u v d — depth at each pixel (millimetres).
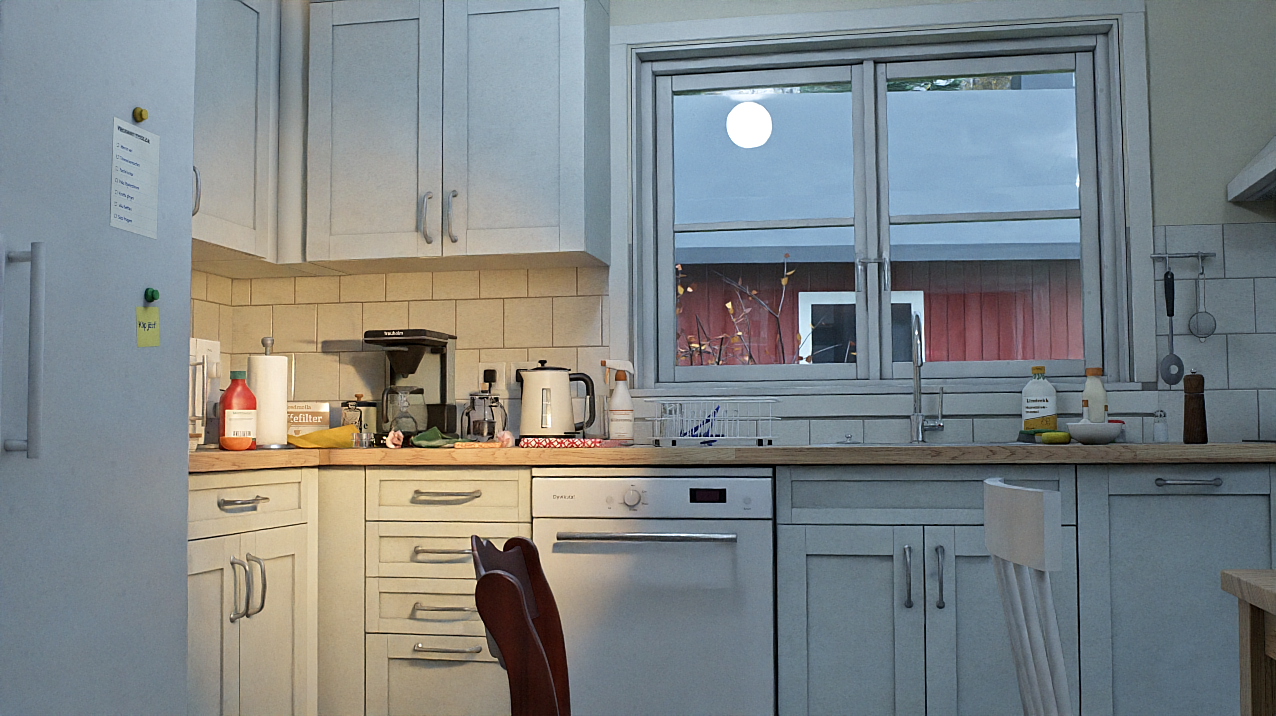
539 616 1317
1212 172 3489
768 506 3061
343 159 3643
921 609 3009
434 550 3209
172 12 2486
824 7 3728
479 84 3574
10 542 1998
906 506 3037
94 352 2226
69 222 2162
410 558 3276
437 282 3915
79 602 2169
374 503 3295
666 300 3917
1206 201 3488
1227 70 3495
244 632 2890
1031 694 1450
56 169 2128
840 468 3065
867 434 3634
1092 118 3696
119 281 2303
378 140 3625
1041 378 3459
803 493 3087
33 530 2054
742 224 3887
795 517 3080
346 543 3304
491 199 3548
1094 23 3575
